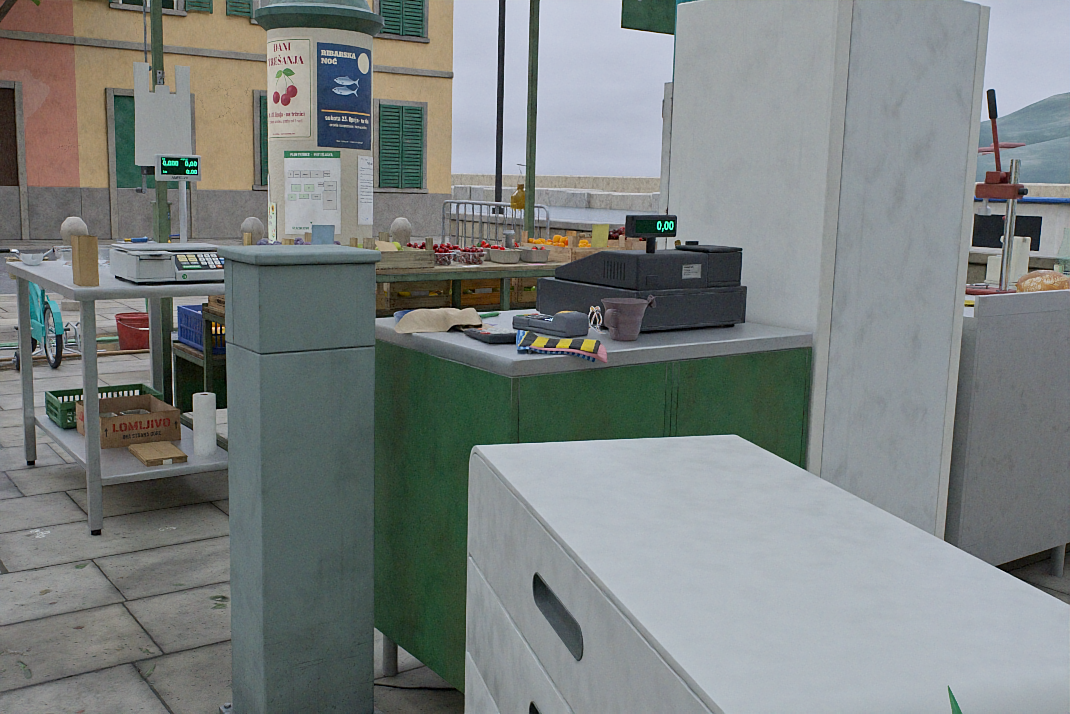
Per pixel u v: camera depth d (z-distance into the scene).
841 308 2.650
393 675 2.689
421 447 2.401
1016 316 3.089
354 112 9.236
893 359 2.800
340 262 2.254
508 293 4.438
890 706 0.737
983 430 3.073
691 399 2.382
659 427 2.337
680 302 2.526
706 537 1.071
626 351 2.252
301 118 9.094
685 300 2.535
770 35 2.665
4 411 5.486
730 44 2.775
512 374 2.092
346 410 2.318
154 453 3.879
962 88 2.807
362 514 2.377
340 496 2.339
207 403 3.926
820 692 0.748
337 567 2.360
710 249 2.573
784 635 0.842
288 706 2.338
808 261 2.618
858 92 2.574
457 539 2.301
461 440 2.260
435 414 2.340
